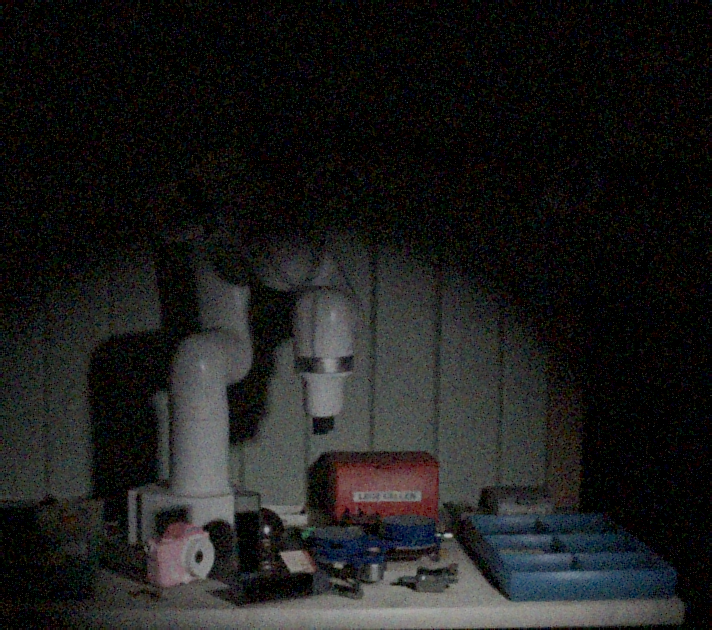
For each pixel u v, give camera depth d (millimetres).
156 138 2283
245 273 2160
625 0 4738
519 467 2396
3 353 2307
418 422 2373
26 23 2243
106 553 2049
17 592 1798
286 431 2358
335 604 1814
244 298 2158
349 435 2367
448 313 2354
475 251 2344
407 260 2338
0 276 2291
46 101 2261
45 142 2270
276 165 2260
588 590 1839
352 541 1898
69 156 2275
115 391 2329
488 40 2302
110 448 2341
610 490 4467
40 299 2301
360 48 2288
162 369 2330
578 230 2351
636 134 4636
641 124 4792
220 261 2147
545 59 2313
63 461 2336
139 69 2267
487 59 2306
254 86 2283
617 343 4421
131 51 2262
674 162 4817
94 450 2338
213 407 2052
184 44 2267
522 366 2375
